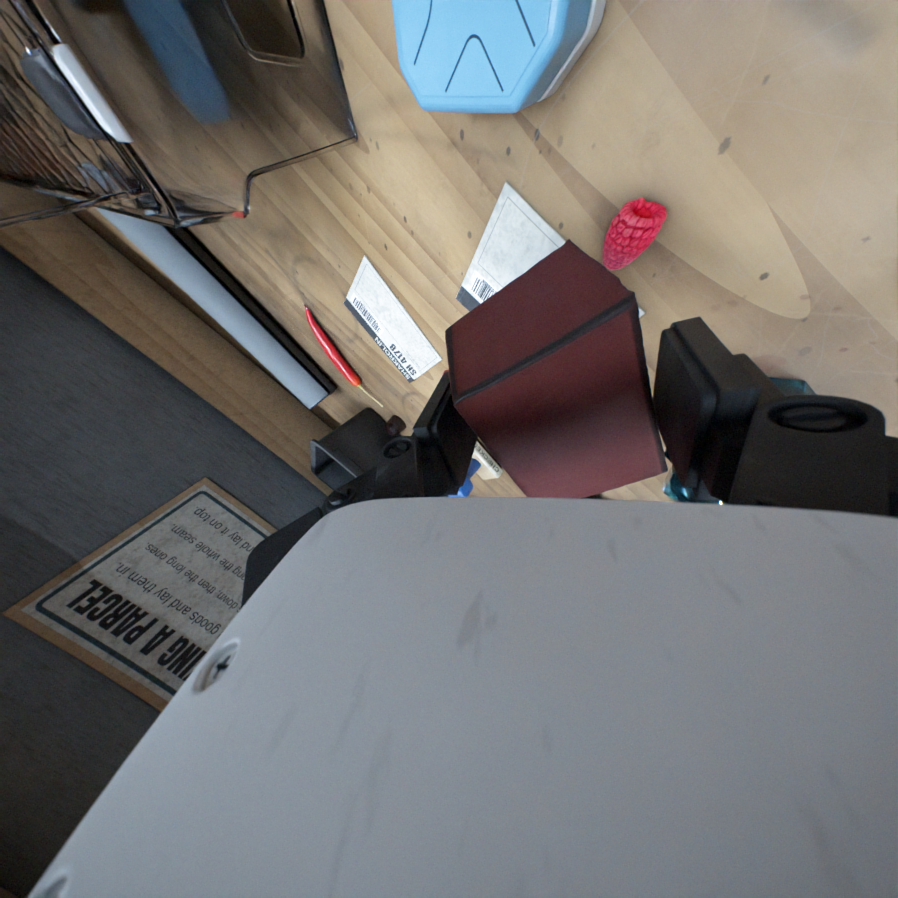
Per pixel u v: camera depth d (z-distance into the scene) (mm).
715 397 65
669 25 123
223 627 515
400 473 79
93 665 462
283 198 281
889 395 156
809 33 112
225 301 413
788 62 116
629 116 139
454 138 178
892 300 137
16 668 444
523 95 126
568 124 150
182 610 504
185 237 403
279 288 384
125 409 553
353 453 430
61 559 481
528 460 109
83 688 457
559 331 80
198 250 408
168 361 579
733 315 161
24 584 464
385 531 55
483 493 451
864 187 124
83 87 126
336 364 403
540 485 121
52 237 576
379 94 187
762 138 127
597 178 155
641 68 131
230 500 563
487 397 88
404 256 244
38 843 418
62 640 459
